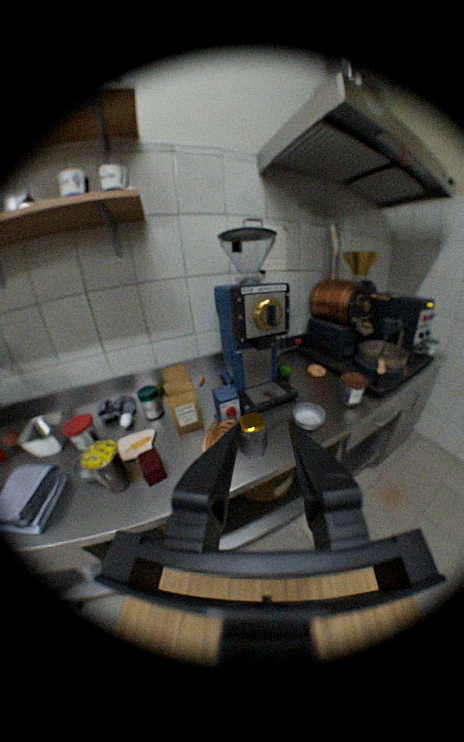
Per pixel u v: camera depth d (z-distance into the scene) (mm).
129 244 605
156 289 710
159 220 619
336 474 88
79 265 549
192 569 60
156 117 450
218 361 933
